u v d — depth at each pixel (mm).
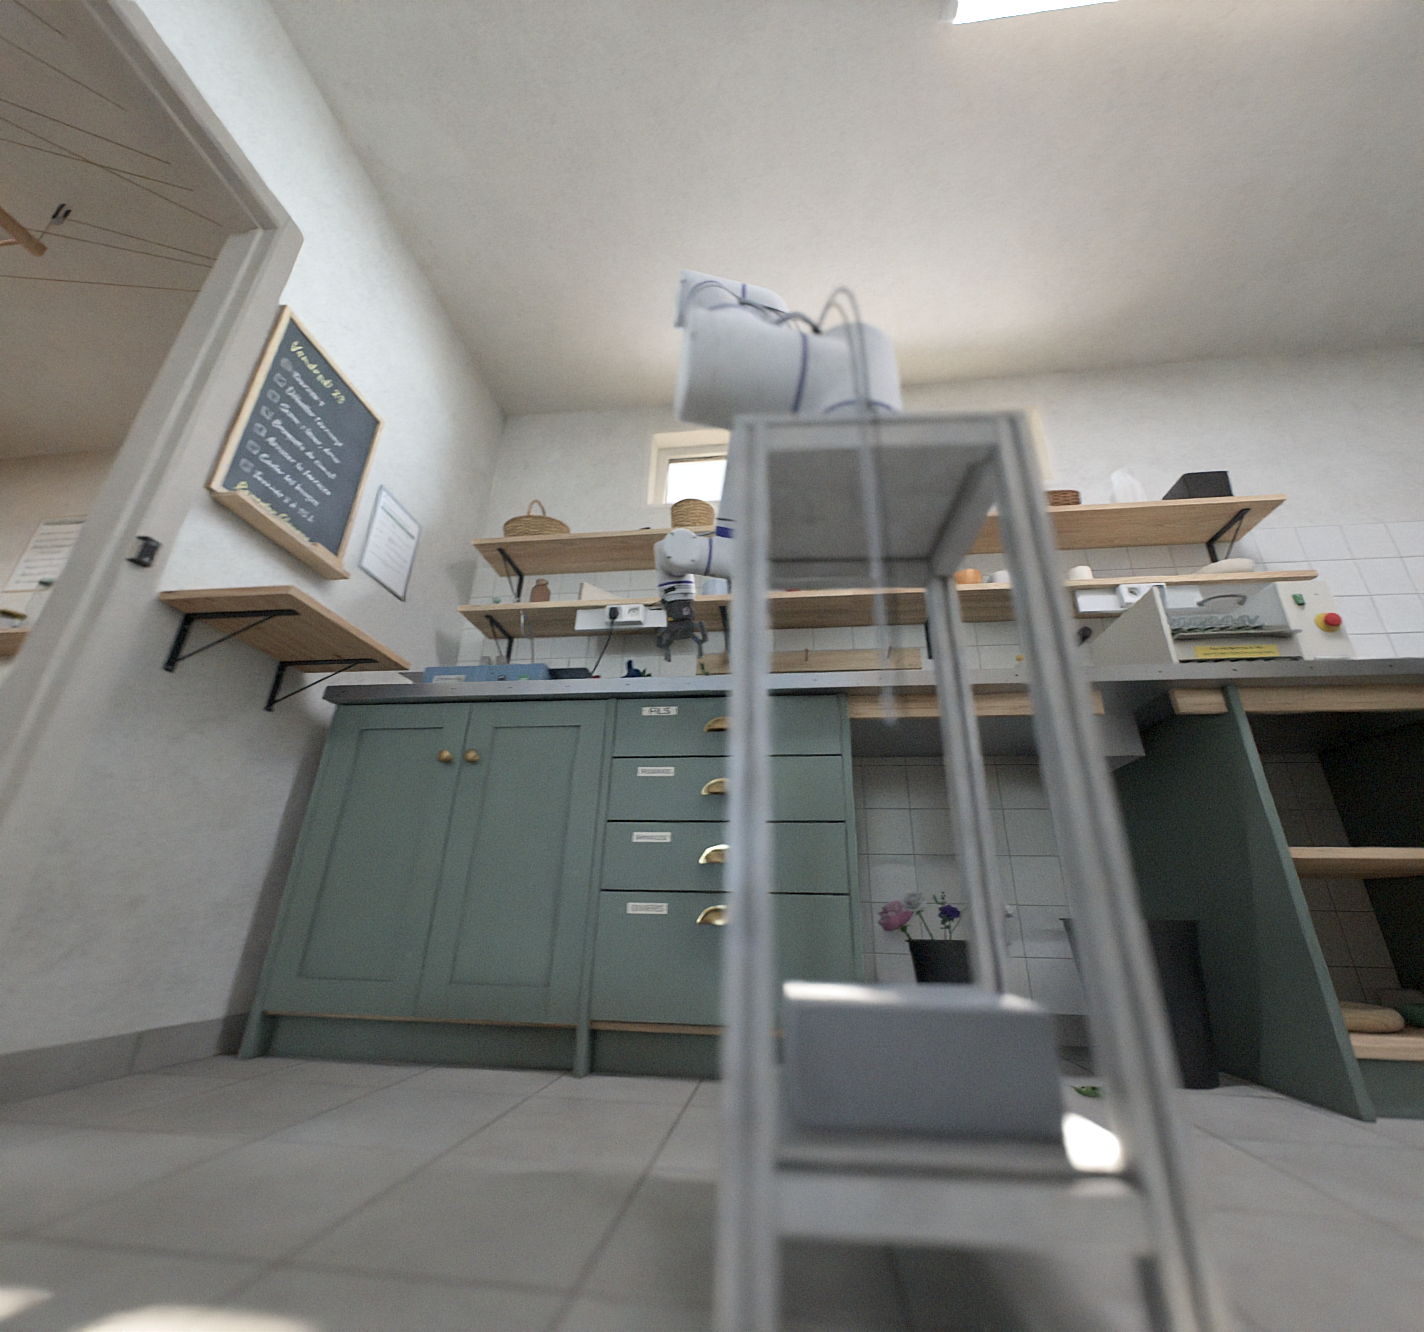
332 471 1783
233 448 1457
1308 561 2173
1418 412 2348
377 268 2020
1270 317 2376
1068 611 620
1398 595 2087
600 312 2416
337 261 1838
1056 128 1827
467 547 2543
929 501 868
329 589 1774
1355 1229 694
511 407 2879
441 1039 1372
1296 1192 788
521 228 2126
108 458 3172
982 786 855
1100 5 1581
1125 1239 433
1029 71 1706
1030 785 1996
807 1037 547
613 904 1381
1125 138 1847
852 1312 527
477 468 2642
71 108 1832
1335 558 2164
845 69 1711
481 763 1551
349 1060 1368
